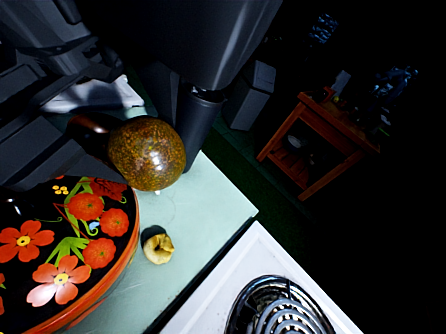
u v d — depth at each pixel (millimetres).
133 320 233
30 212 135
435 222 2017
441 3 3397
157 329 255
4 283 116
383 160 3754
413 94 5086
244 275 326
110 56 83
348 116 1923
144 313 241
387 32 4960
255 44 57
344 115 1858
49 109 368
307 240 1757
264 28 54
